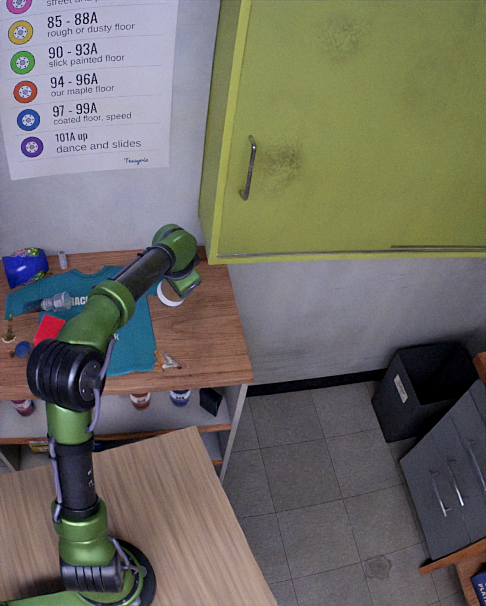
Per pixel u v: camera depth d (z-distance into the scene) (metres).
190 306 1.208
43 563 0.719
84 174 1.096
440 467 1.571
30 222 1.164
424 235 1.270
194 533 0.819
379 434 2.072
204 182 1.149
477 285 1.837
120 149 1.064
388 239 1.228
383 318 1.868
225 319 1.195
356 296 1.715
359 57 0.801
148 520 0.823
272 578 1.574
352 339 1.940
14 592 0.662
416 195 1.144
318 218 1.123
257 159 0.958
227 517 0.851
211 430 1.297
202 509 0.855
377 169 1.035
